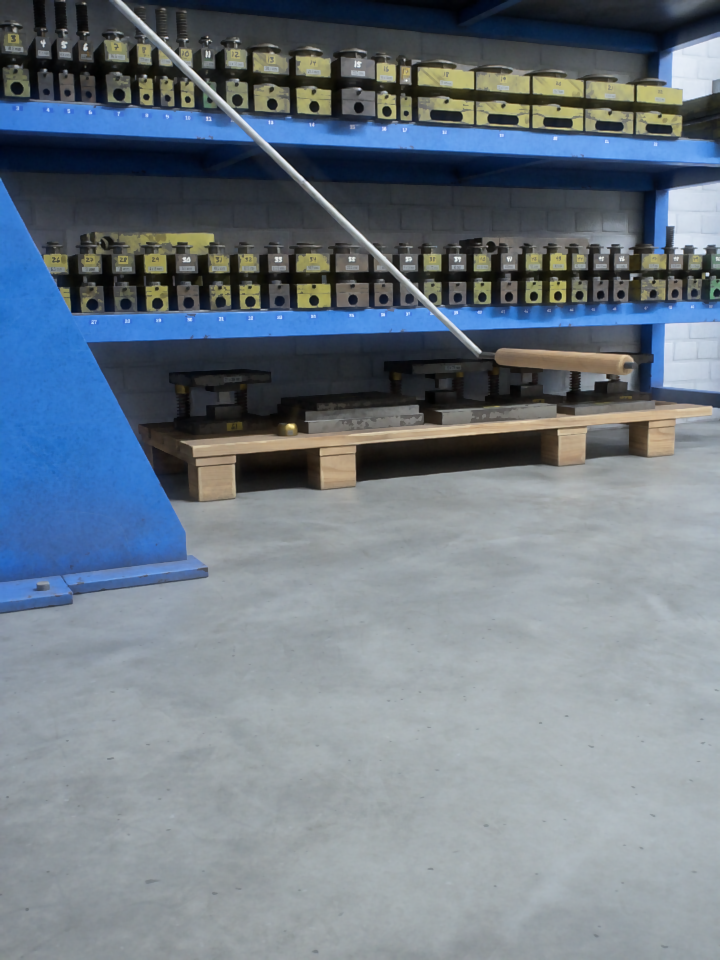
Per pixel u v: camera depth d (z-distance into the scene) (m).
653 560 1.877
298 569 1.864
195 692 1.280
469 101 2.561
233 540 2.105
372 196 3.245
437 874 0.863
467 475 2.832
